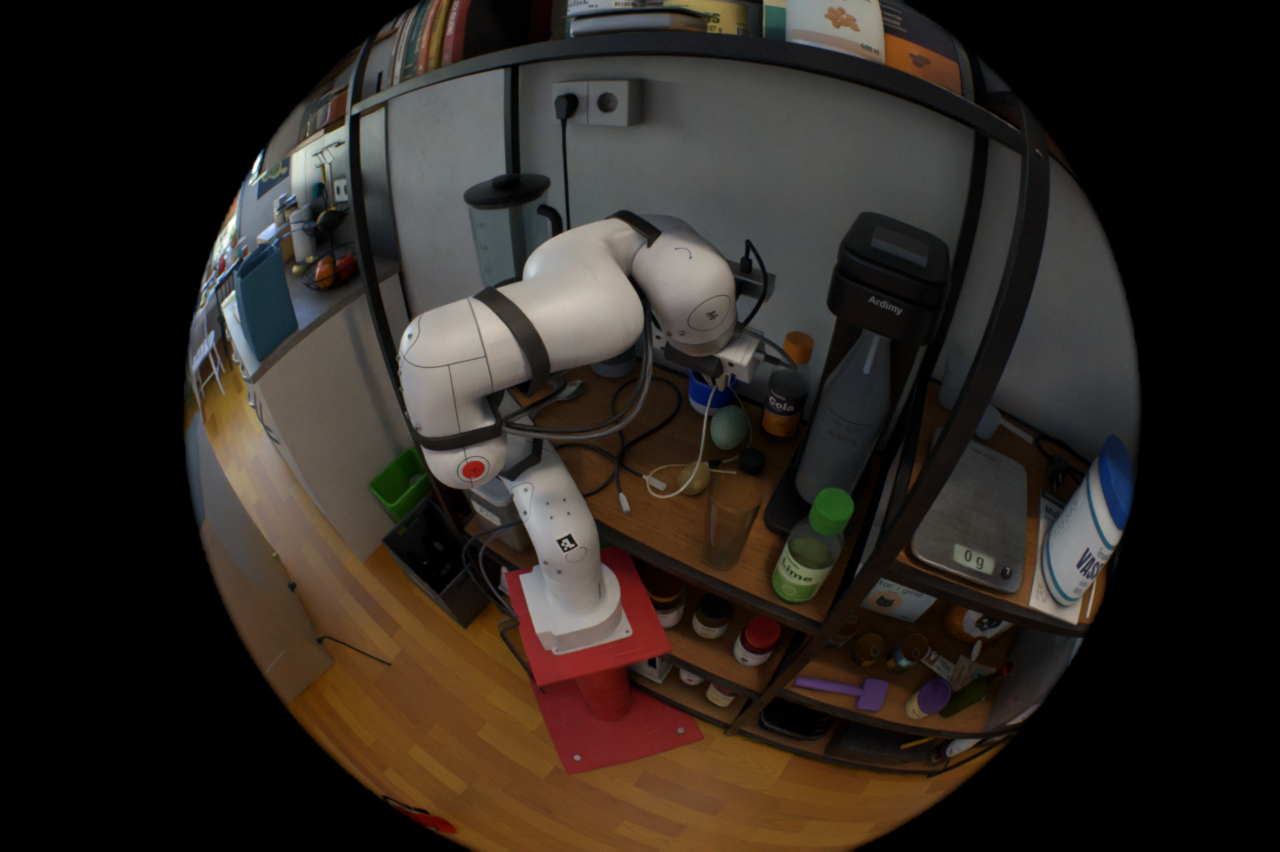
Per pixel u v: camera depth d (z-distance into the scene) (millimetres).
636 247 436
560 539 532
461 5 315
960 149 456
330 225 1011
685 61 576
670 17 247
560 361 379
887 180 555
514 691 1220
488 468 402
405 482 1542
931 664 751
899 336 427
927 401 632
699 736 1137
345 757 789
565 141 709
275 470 1733
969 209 478
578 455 783
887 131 506
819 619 581
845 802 897
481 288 1136
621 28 265
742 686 852
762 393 902
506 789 944
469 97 786
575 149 773
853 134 538
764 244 723
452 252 1113
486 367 345
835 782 974
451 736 1056
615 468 750
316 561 1435
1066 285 455
